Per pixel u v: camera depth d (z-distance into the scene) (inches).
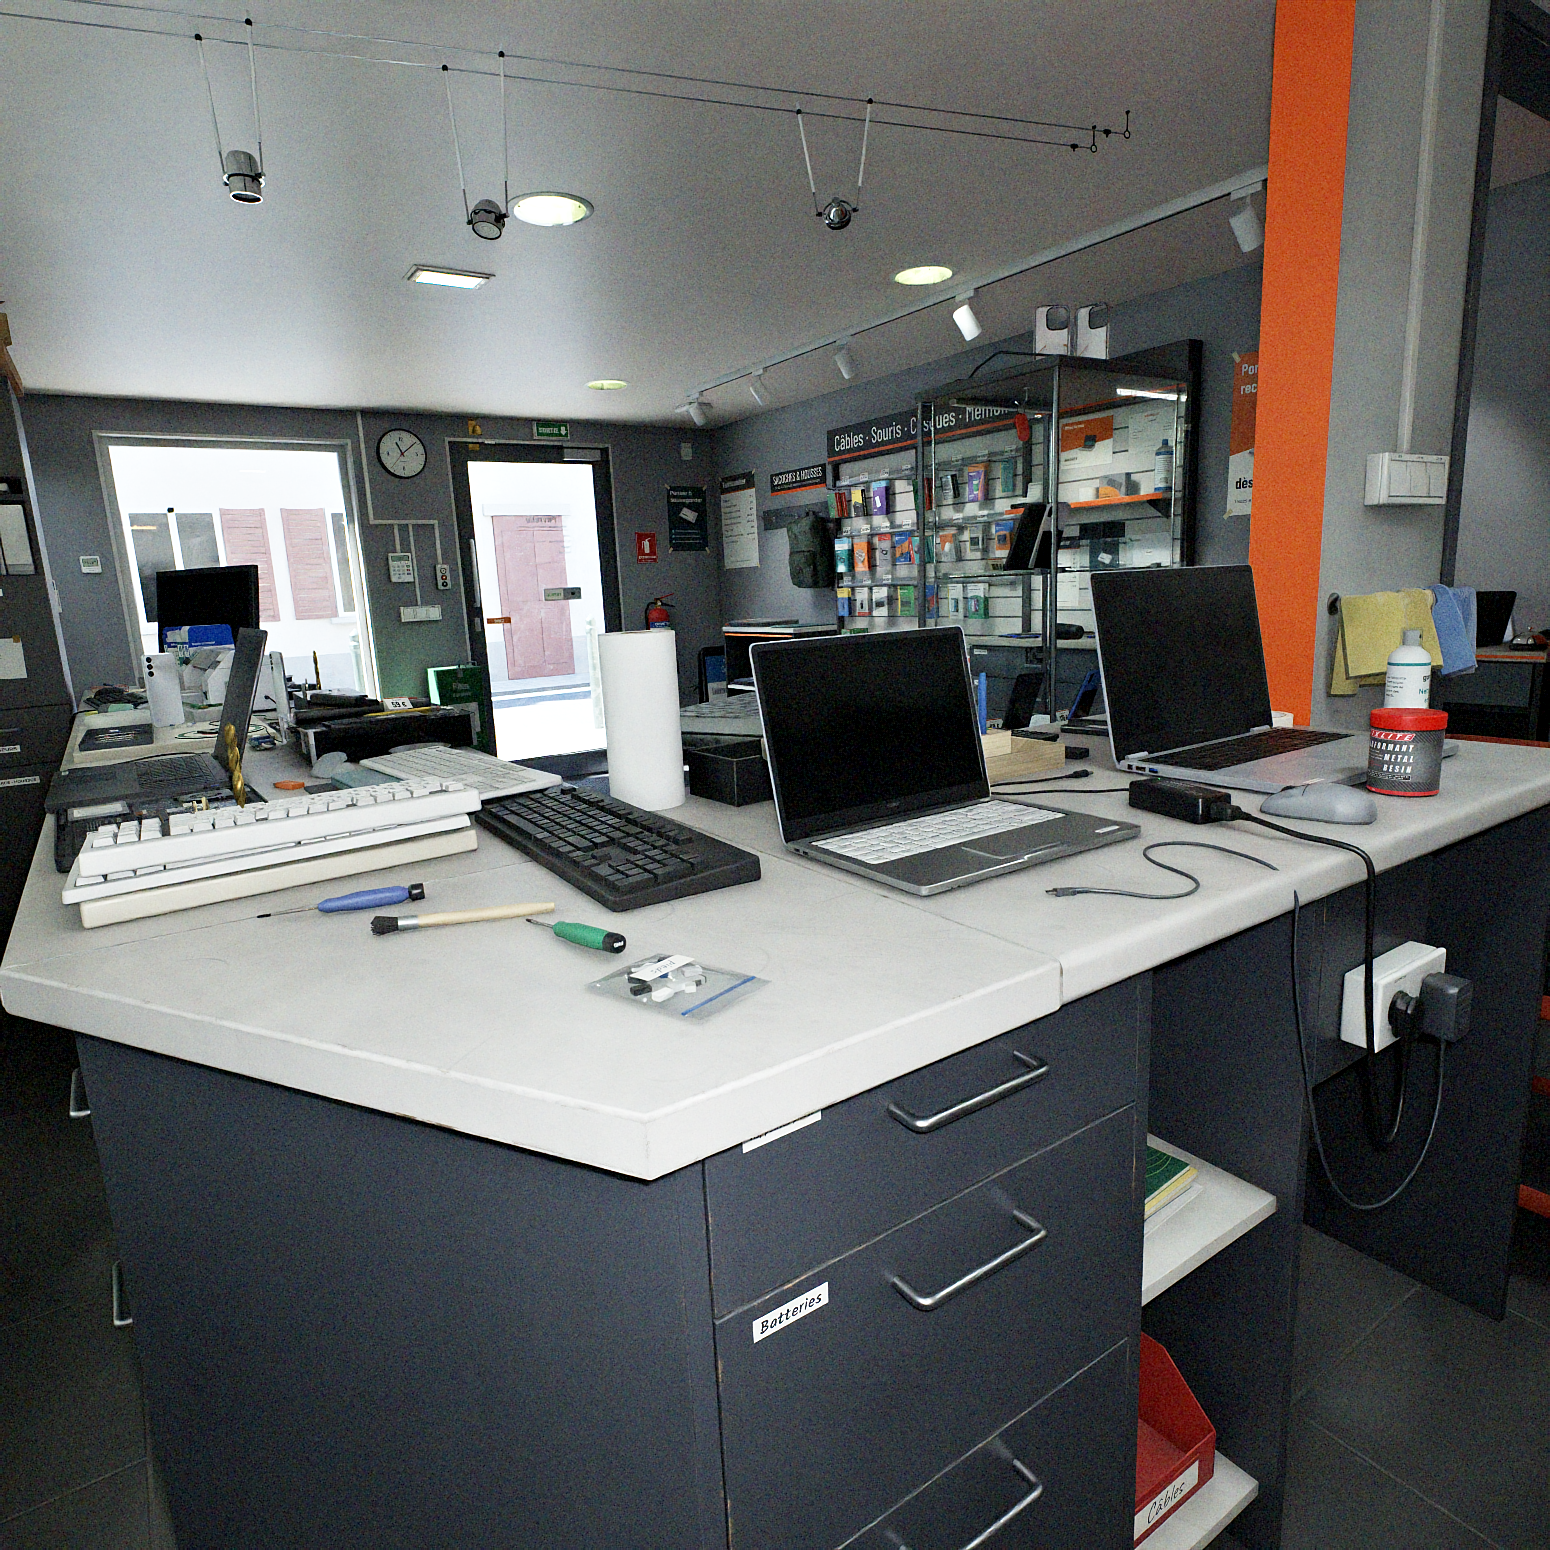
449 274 121.60
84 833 46.90
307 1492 33.10
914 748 44.54
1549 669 103.74
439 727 71.45
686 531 255.28
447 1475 29.49
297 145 86.54
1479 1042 57.88
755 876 36.43
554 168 93.76
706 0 68.01
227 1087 30.39
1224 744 55.82
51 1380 60.27
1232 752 53.39
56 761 129.43
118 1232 35.08
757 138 89.50
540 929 32.49
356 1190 28.63
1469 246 67.48
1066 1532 35.09
